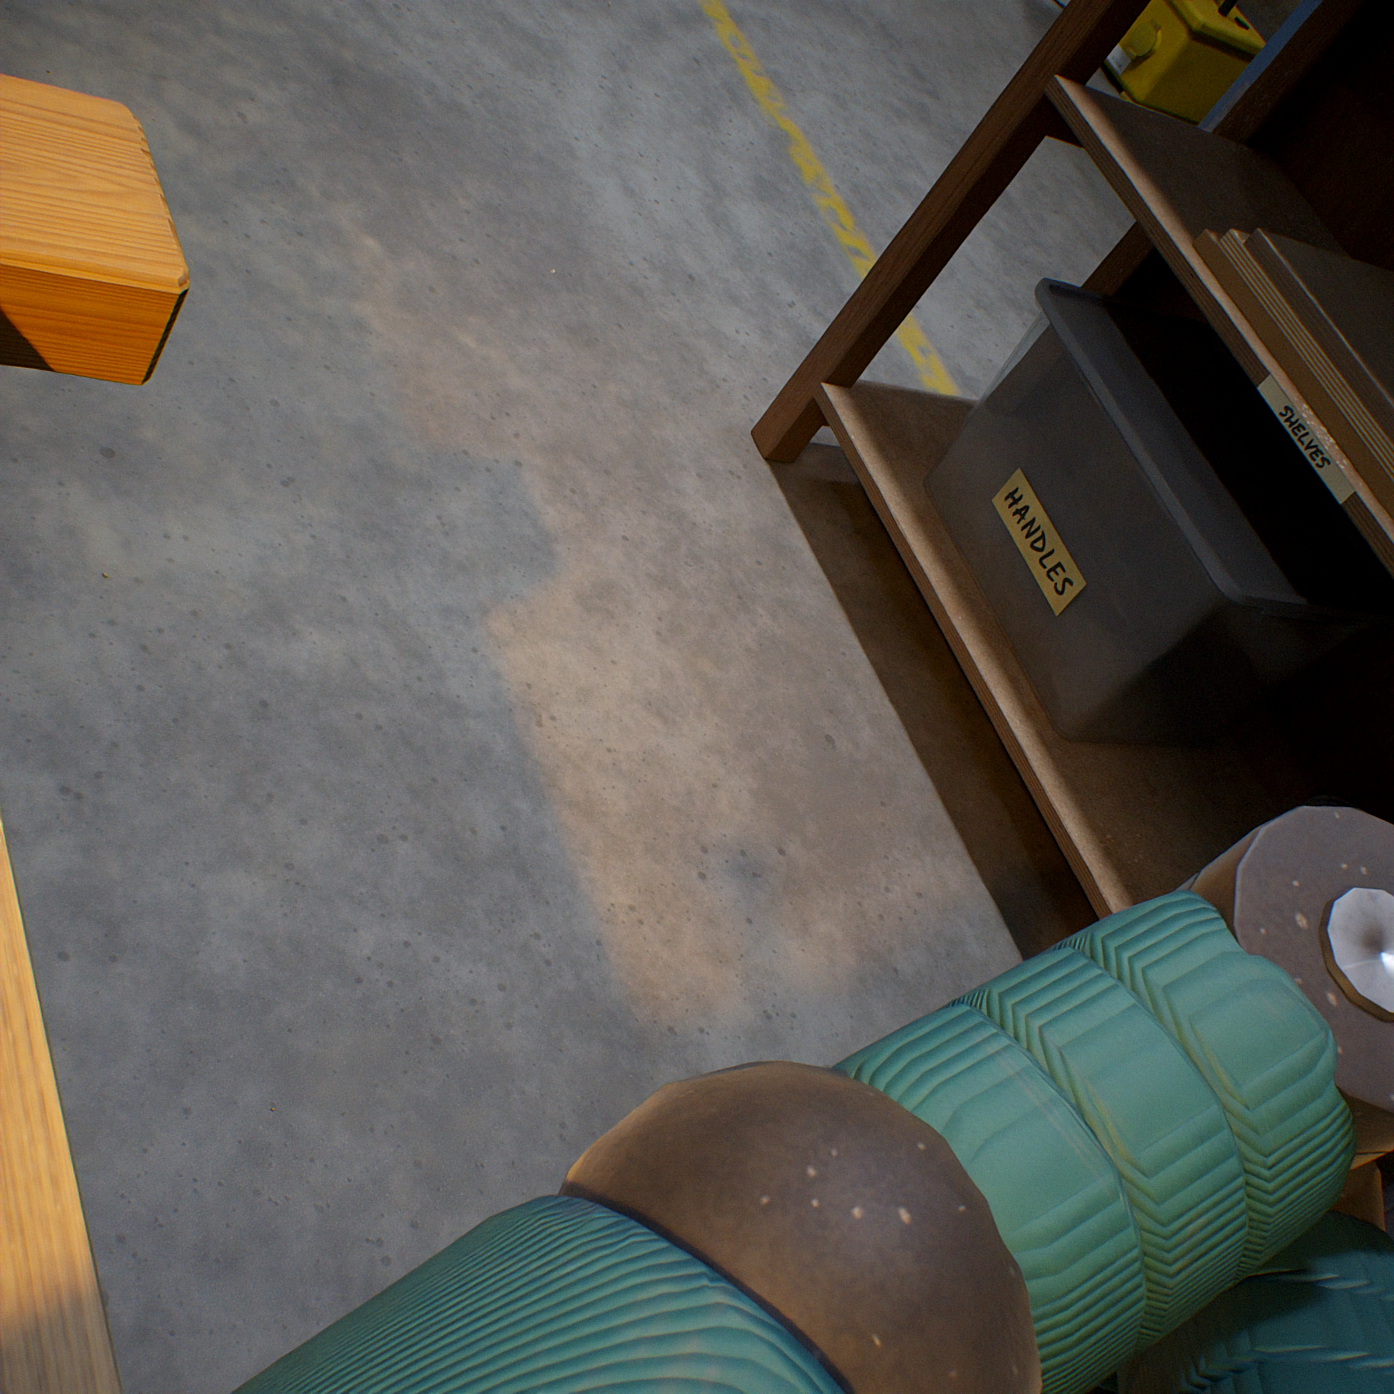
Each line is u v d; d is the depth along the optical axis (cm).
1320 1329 8.5
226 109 184.4
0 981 33.7
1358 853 9.0
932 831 171.7
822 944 153.5
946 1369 6.7
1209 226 161.3
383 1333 6.4
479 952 133.1
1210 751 184.8
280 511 151.3
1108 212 306.6
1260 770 186.3
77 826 121.4
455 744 145.1
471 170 202.8
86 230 53.0
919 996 155.9
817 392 190.0
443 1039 126.5
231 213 173.7
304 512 152.8
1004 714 168.5
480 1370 6.1
